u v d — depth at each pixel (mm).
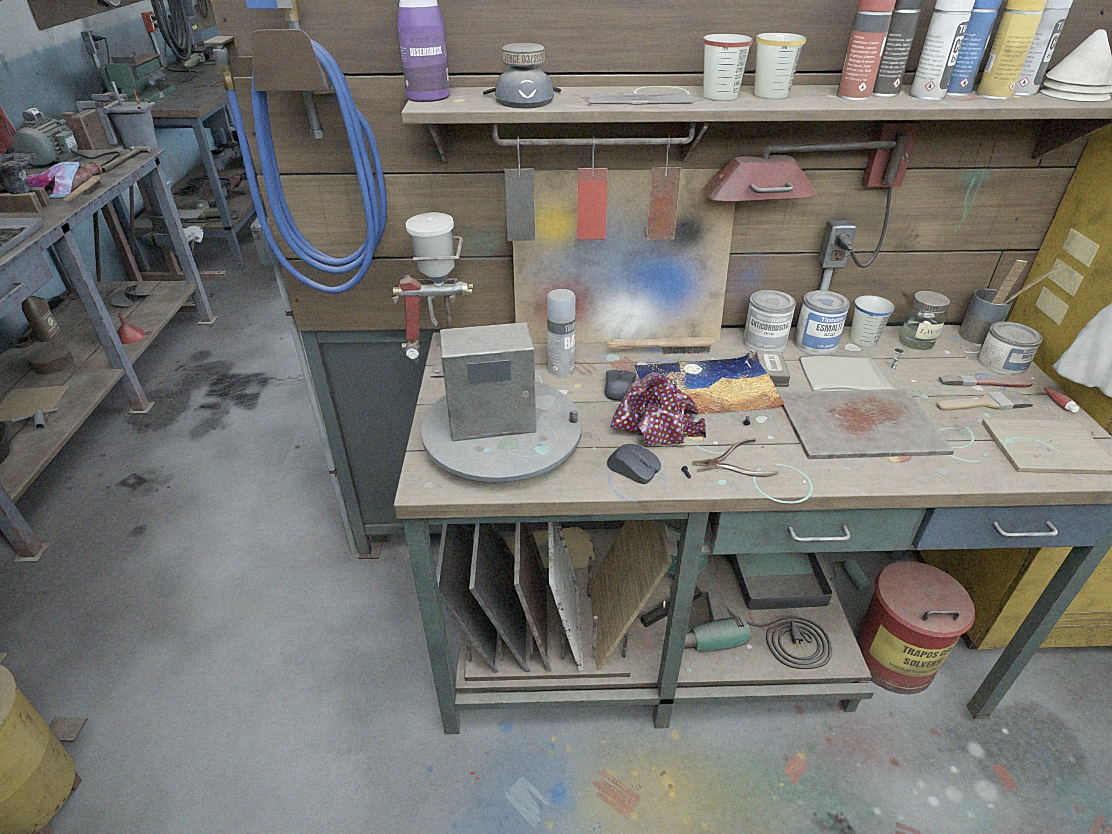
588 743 1833
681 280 1689
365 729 1863
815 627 1921
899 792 1734
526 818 1684
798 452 1421
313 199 1585
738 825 1673
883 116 1316
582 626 1900
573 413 1405
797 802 1715
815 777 1764
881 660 1915
